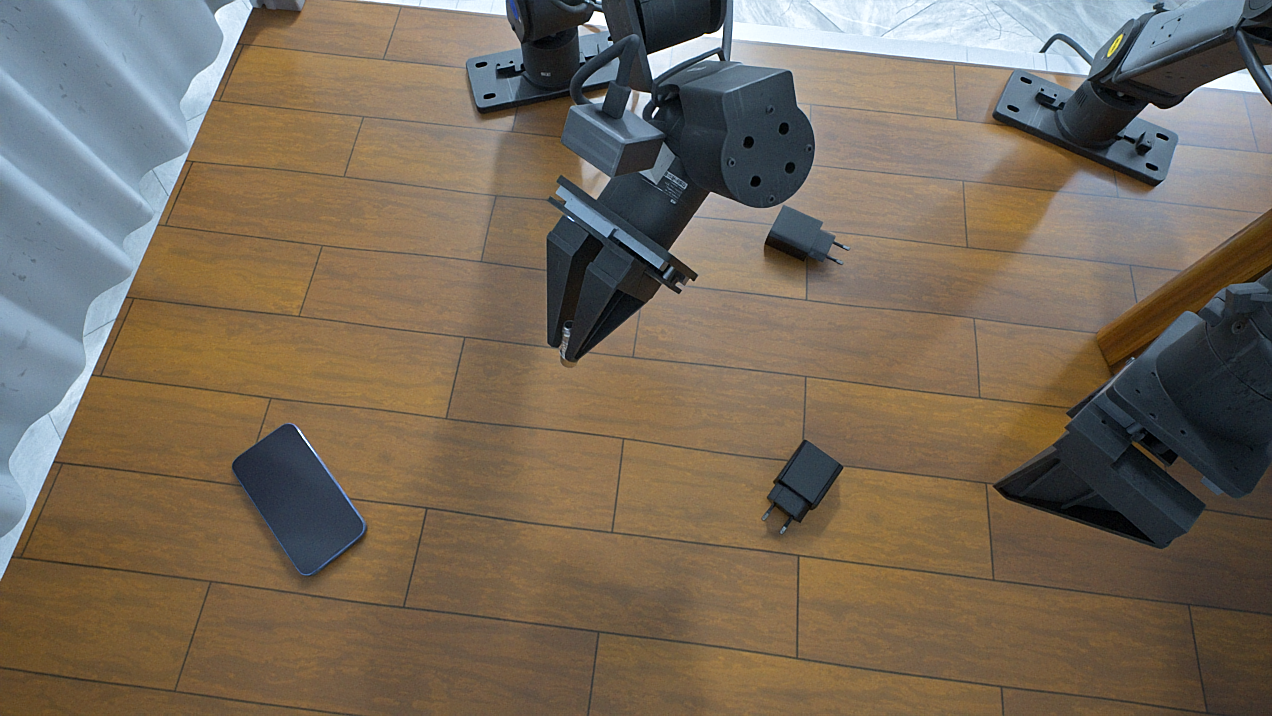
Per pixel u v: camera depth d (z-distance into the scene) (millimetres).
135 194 682
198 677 547
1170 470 621
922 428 632
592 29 808
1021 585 582
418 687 547
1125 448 345
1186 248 708
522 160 737
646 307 674
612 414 633
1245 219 723
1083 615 574
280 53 787
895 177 736
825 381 648
